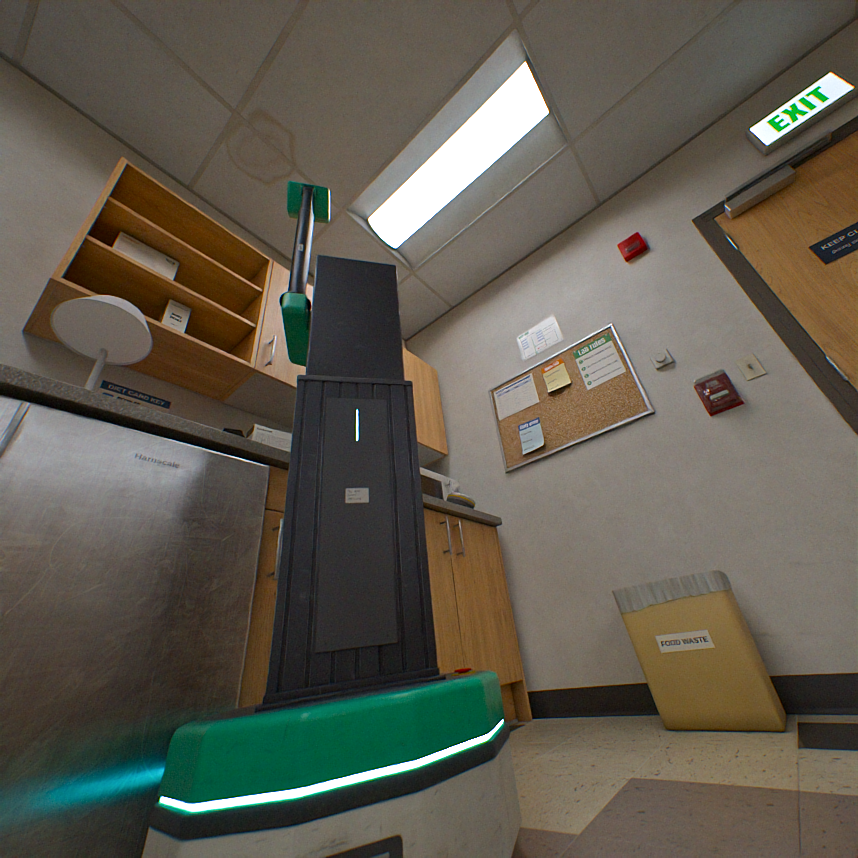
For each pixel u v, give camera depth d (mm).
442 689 587
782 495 1475
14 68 1714
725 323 1810
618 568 1729
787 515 1447
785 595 1379
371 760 501
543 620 1851
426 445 2381
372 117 1976
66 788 648
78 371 1410
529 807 810
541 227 2606
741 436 1618
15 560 699
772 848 581
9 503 722
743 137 2085
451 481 2163
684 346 1888
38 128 1680
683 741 1114
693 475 1675
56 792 639
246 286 1807
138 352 1126
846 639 1268
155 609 813
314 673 628
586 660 1682
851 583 1300
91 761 676
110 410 897
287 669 623
